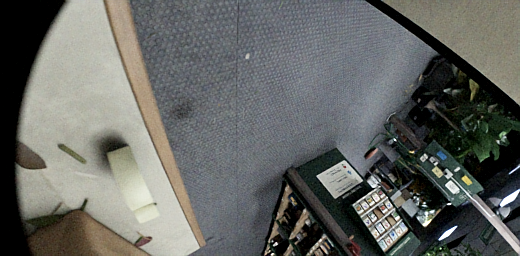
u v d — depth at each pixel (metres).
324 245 3.124
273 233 4.442
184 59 1.129
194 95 1.326
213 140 1.712
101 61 0.150
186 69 1.176
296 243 4.009
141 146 0.228
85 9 0.120
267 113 1.855
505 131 3.030
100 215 0.258
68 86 0.146
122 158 0.190
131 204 0.195
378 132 4.098
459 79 2.960
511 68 0.746
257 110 1.757
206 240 3.069
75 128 0.171
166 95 1.215
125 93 0.179
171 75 1.149
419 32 0.947
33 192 0.178
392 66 2.534
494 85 0.812
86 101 0.162
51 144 0.165
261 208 3.416
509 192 6.182
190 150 1.643
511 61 0.737
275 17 1.257
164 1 0.880
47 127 0.154
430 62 3.113
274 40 1.373
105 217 0.266
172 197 0.323
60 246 0.206
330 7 1.423
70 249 0.206
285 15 1.284
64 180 0.195
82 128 0.175
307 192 2.786
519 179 6.412
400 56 2.468
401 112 4.035
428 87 3.818
